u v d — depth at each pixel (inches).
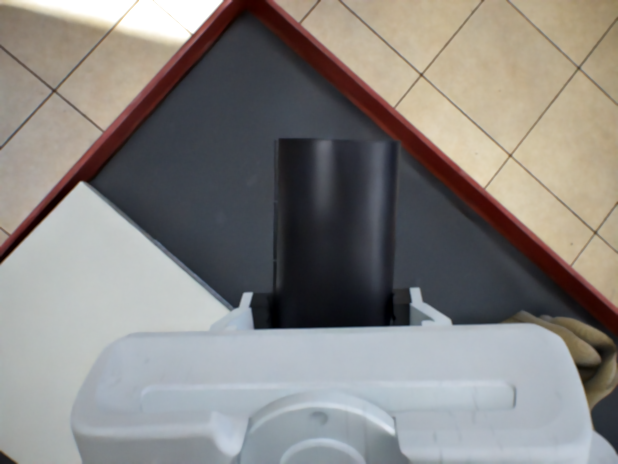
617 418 20.61
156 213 18.17
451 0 53.92
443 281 19.68
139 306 16.10
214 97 18.59
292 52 19.05
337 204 10.37
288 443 7.73
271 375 8.78
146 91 17.06
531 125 54.87
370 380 8.51
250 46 18.83
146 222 18.11
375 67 52.49
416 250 19.55
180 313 16.28
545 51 55.35
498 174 54.16
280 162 10.91
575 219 55.34
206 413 7.54
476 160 53.85
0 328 15.49
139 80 48.99
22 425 15.51
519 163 54.60
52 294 15.74
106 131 16.84
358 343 9.32
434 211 19.70
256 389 8.66
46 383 15.64
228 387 8.71
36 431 15.56
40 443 15.57
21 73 47.45
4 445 15.43
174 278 16.29
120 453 7.59
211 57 18.61
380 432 7.52
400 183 19.53
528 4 55.21
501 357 8.74
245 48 18.80
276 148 11.06
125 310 16.04
